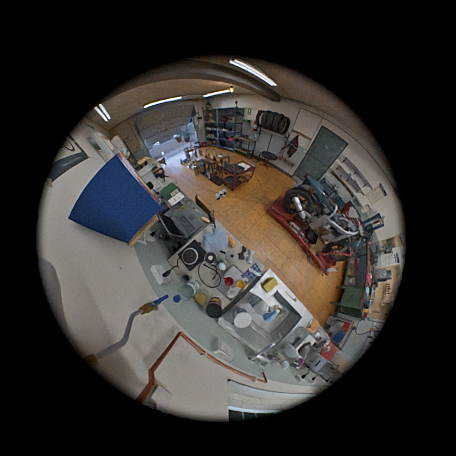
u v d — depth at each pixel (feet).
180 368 0.280
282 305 2.138
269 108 2.586
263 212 5.955
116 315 0.314
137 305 0.606
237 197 6.437
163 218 2.354
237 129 6.768
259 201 6.294
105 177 0.351
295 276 4.432
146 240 1.834
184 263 1.936
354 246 1.628
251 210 6.018
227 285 1.911
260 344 1.347
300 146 4.128
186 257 1.938
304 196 3.383
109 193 0.487
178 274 2.010
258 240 5.288
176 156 9.916
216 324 1.504
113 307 0.340
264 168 8.019
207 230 2.374
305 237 4.579
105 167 0.290
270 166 8.116
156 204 1.139
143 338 0.353
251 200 6.327
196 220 2.968
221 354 0.700
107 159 1.088
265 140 6.132
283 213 5.173
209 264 1.888
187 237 2.775
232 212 5.985
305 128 2.361
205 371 0.355
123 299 0.501
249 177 6.415
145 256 1.415
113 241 0.814
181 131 8.135
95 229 0.504
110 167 0.335
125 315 0.395
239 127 6.372
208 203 6.300
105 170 0.309
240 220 5.766
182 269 2.051
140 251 1.360
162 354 0.312
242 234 5.441
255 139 6.582
